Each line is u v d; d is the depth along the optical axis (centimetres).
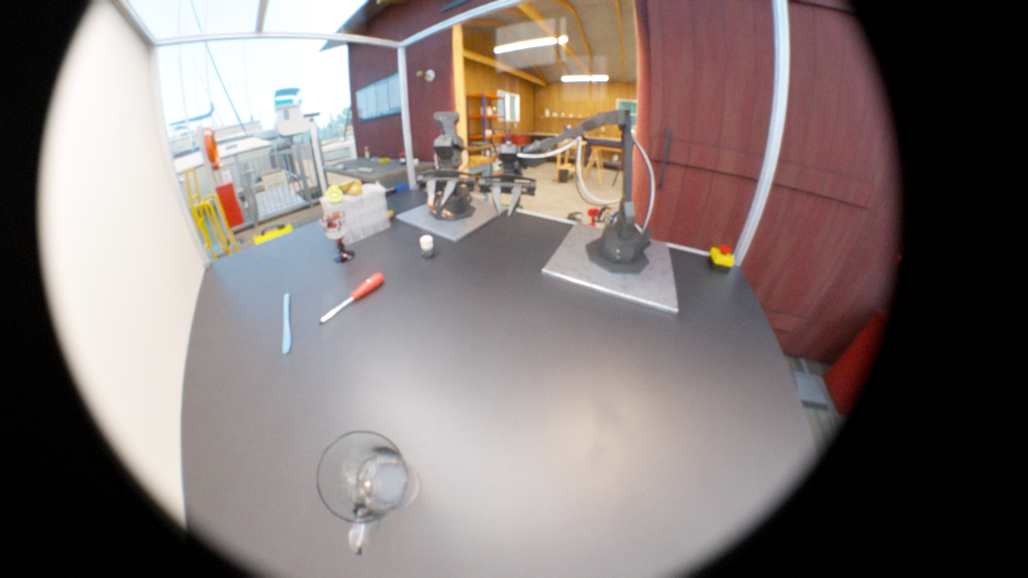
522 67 562.0
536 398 28.5
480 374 33.8
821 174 32.0
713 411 16.7
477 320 46.4
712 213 74.8
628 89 484.6
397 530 10.3
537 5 275.5
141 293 17.9
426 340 41.3
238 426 16.7
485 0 113.0
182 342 24.9
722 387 19.4
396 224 96.4
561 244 71.9
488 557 7.8
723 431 13.1
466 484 16.6
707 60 56.5
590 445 19.5
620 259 56.3
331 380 30.3
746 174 58.7
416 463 19.1
